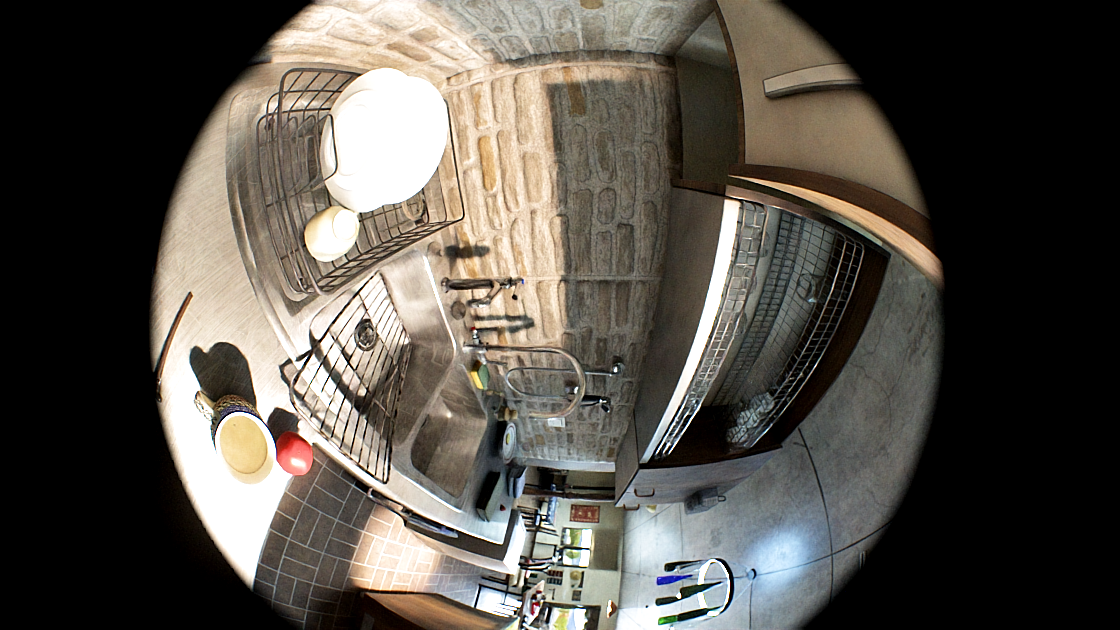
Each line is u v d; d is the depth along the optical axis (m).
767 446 0.650
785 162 0.121
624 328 0.759
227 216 0.075
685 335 0.459
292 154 0.149
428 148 0.242
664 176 0.479
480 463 0.828
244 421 0.107
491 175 0.540
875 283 0.212
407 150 0.198
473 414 0.913
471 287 0.608
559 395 0.927
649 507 1.204
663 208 0.526
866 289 0.256
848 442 0.419
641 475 0.772
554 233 0.614
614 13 0.158
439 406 0.856
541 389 0.991
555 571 4.453
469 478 0.724
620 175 0.502
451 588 1.419
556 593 3.865
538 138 0.476
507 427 1.049
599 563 4.581
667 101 0.359
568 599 3.662
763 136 0.137
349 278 0.224
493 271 0.709
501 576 2.792
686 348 0.451
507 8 0.147
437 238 0.580
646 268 0.626
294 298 0.217
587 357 0.850
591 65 0.338
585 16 0.177
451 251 0.659
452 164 0.528
